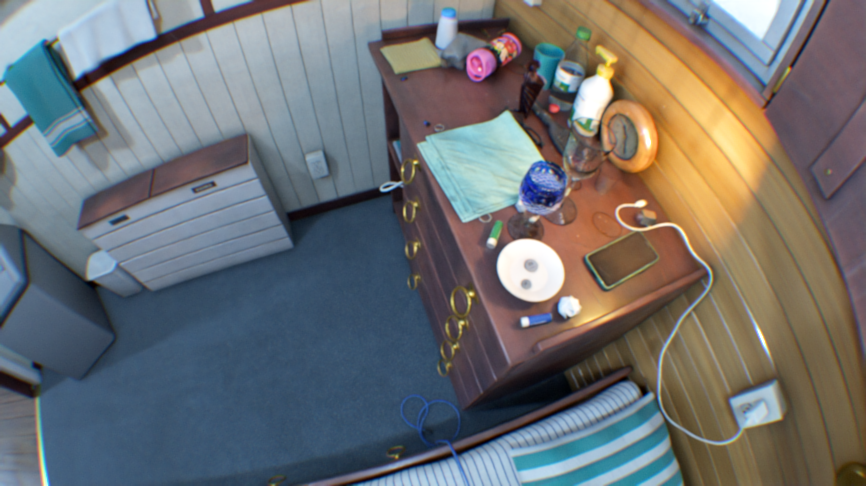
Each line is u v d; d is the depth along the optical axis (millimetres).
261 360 1328
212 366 1299
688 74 501
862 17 124
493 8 1048
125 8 550
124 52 698
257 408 1236
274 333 1384
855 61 157
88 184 977
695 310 645
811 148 257
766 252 448
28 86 506
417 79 840
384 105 1140
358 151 1432
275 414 1231
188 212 1153
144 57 751
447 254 770
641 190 697
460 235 626
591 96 671
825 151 230
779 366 439
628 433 674
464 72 862
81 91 704
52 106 611
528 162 709
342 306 1454
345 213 1670
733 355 553
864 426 238
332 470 1147
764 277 461
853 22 139
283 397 1265
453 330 939
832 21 169
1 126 564
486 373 722
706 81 470
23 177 762
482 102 803
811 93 239
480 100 806
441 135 734
